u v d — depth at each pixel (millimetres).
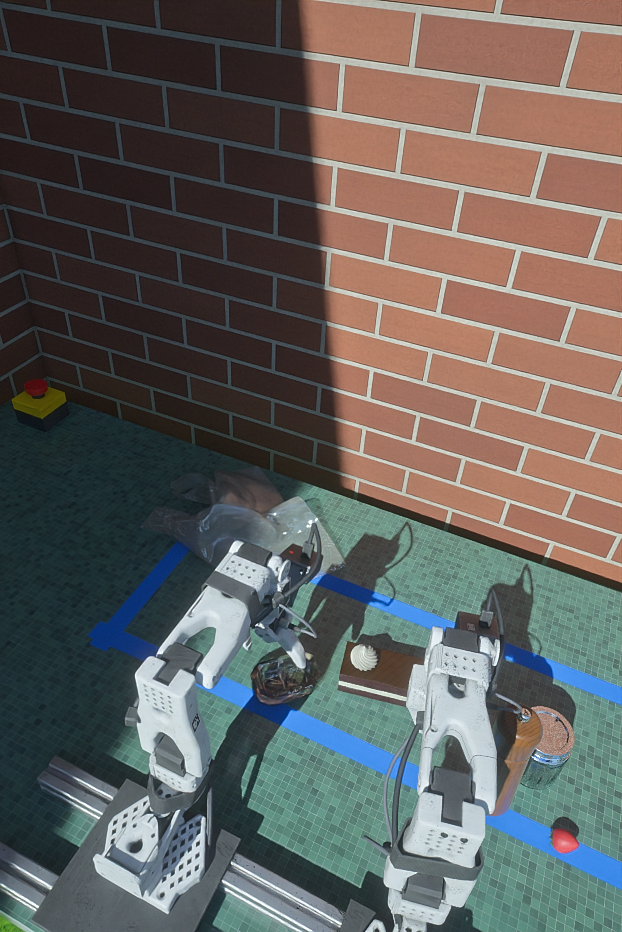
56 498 1145
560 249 969
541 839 770
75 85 1132
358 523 1141
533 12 828
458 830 498
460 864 527
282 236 1136
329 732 851
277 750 829
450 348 1130
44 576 1016
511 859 752
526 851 759
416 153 973
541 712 804
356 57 933
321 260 1132
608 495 1172
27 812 761
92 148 1189
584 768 837
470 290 1057
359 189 1036
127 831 649
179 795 665
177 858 685
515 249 994
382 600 1017
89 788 759
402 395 1223
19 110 1205
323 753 830
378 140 984
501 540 1328
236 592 649
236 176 1107
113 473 1203
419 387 1199
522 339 1070
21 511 1117
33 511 1119
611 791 817
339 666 925
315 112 997
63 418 1314
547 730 787
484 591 1043
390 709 880
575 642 980
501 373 1118
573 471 1172
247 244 1172
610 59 824
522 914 713
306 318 1211
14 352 1486
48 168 1252
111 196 1231
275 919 687
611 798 811
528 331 1058
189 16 993
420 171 985
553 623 1004
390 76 930
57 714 850
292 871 729
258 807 777
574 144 888
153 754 663
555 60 846
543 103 876
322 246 1116
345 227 1081
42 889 683
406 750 582
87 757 810
